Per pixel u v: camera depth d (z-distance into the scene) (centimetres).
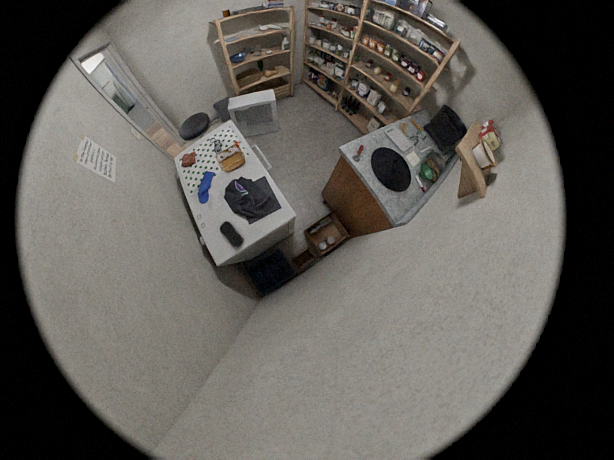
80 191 19.3
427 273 29.4
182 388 21.4
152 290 40.3
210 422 11.5
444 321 14.3
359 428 6.3
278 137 198.1
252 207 87.5
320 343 33.5
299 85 223.7
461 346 7.8
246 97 148.0
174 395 16.9
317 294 72.2
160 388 15.4
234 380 29.5
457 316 12.7
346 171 102.4
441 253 30.4
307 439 6.9
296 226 175.3
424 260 35.1
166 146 200.9
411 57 73.1
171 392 17.1
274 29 96.2
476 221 24.2
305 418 11.6
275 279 163.6
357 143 94.0
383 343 21.0
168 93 118.5
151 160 79.6
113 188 38.3
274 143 196.2
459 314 12.6
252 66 154.3
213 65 122.9
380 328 25.6
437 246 34.6
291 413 13.6
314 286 87.9
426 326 16.8
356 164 90.7
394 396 8.9
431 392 5.5
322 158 191.7
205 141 101.6
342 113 209.2
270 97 147.2
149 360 20.2
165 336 32.5
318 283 88.8
